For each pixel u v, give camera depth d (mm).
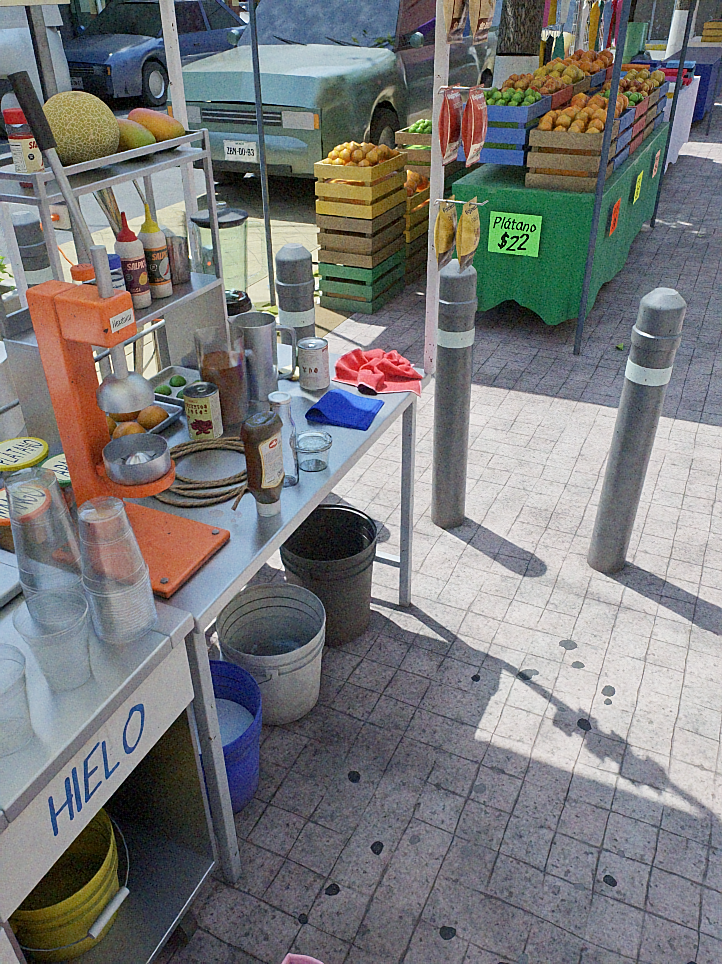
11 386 2071
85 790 1089
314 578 2159
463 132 1632
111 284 1147
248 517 1500
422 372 2046
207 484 1585
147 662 1133
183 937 1554
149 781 1496
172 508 1528
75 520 1498
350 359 2031
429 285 1915
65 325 1177
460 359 2478
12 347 1553
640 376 2219
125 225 1611
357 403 1876
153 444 1346
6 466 1515
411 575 2411
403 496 2239
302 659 1948
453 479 2699
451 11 1526
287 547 2310
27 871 1015
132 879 1516
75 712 1051
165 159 1618
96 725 1055
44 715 1048
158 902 1478
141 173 1540
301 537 2359
